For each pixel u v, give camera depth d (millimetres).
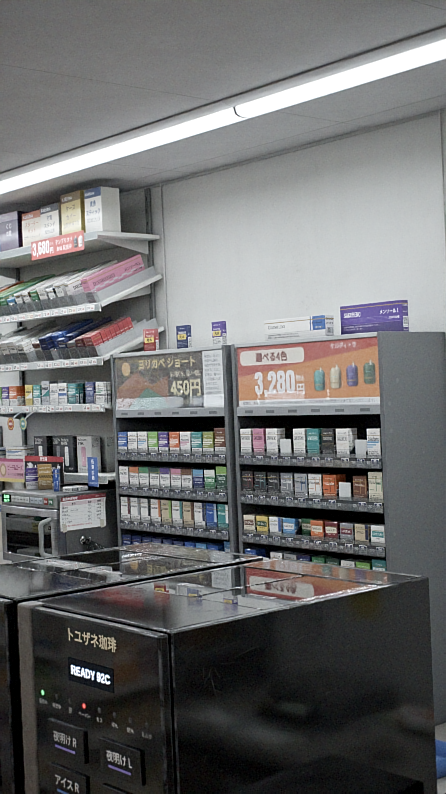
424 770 1644
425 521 3543
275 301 4205
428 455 3559
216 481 4034
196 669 1377
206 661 1387
